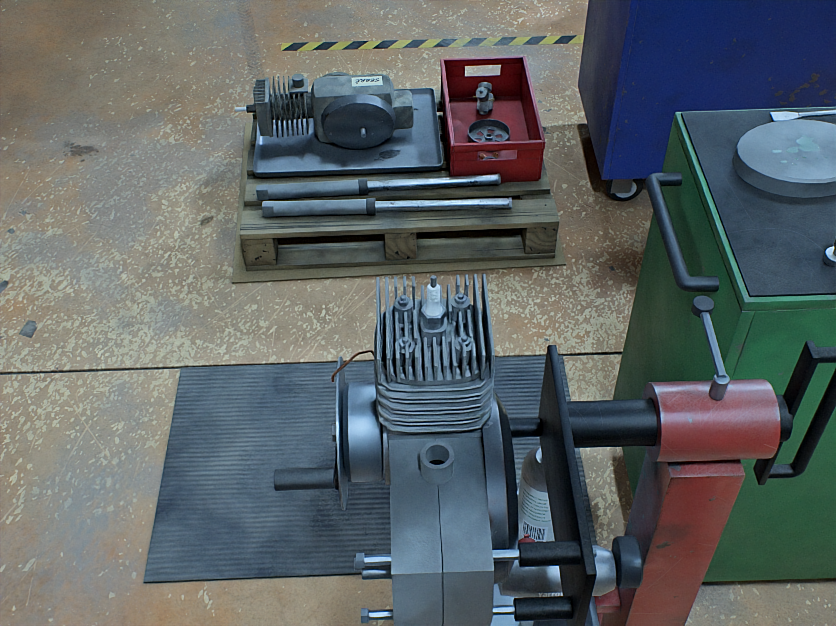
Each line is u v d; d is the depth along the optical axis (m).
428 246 2.566
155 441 2.165
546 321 2.407
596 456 2.131
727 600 1.899
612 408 1.018
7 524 2.025
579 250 2.582
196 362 2.322
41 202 2.728
